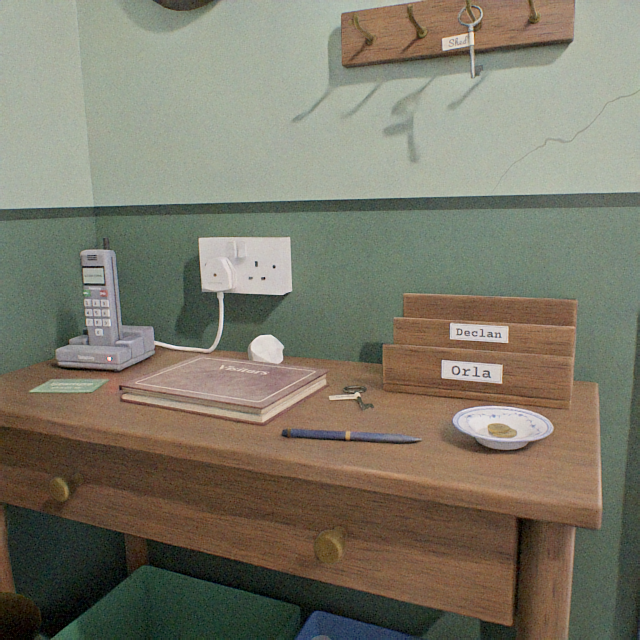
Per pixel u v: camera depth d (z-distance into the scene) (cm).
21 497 78.8
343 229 91.3
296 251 95.1
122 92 102.6
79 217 106.7
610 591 85.3
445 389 73.7
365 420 66.7
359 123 87.3
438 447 59.0
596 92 74.6
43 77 98.0
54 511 76.7
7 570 85.3
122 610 105.3
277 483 62.1
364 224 89.8
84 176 107.2
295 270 95.7
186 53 96.3
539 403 69.4
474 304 79.4
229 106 95.0
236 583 112.7
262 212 96.2
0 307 93.2
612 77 73.6
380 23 81.5
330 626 95.8
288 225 94.8
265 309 99.2
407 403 71.9
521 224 81.0
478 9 71.9
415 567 57.5
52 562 105.2
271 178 94.4
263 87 92.1
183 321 106.3
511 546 53.3
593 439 59.8
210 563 114.4
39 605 103.0
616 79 73.5
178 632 109.5
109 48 102.0
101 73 103.6
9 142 92.9
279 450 59.3
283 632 91.9
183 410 70.7
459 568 55.7
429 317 82.2
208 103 96.4
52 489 71.0
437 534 55.9
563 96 76.2
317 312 95.6
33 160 97.2
